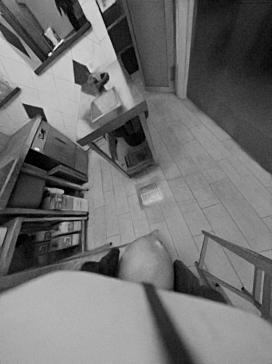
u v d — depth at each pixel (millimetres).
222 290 644
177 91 1636
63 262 347
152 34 1220
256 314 607
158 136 1494
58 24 2168
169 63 1350
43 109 1242
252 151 901
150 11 1069
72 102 1260
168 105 1678
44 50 1775
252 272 681
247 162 945
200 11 826
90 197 1529
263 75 628
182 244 893
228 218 843
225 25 706
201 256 721
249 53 648
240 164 961
